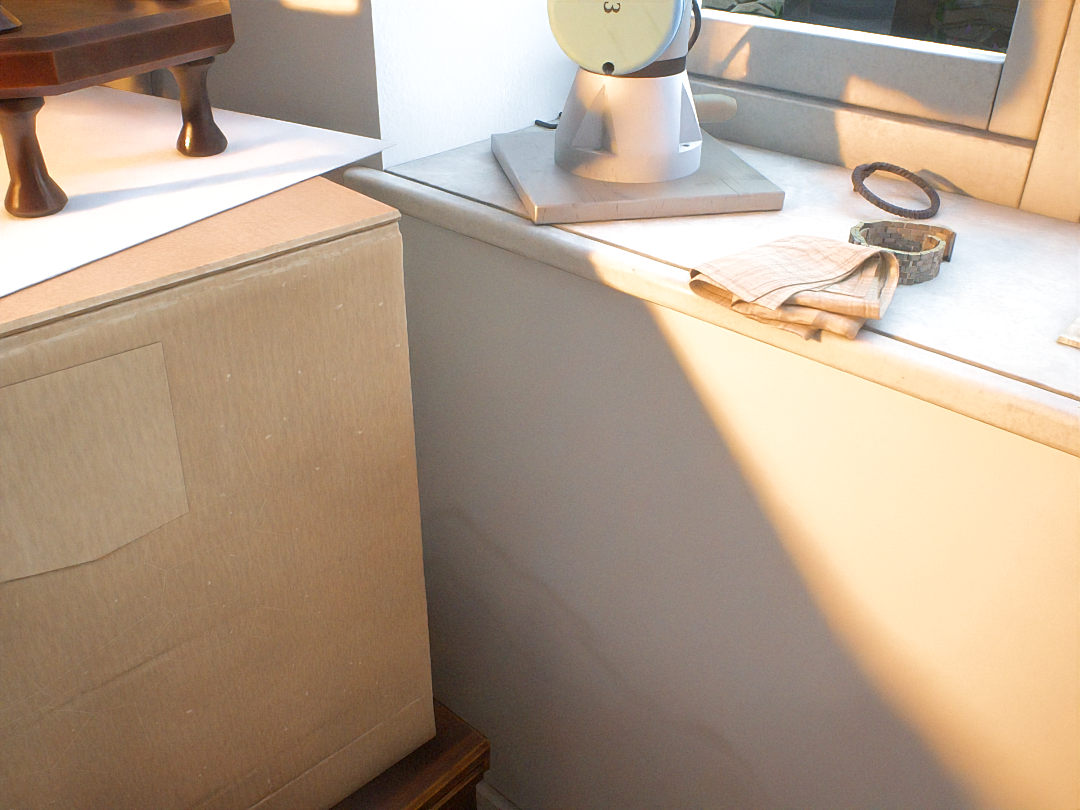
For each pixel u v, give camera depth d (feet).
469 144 3.062
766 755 2.715
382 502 2.371
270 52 2.994
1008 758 2.158
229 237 1.917
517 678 3.467
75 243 1.870
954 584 2.078
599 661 3.083
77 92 2.937
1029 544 1.922
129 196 2.109
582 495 2.814
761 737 2.700
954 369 1.820
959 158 2.670
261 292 1.894
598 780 3.370
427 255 2.862
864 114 2.813
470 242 2.709
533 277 2.593
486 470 3.089
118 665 2.009
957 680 2.170
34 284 1.717
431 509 3.409
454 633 3.648
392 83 2.753
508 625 3.367
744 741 2.756
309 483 2.181
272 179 2.215
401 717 2.781
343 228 1.976
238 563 2.129
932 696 2.236
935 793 2.345
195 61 2.239
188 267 1.785
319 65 2.855
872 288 2.032
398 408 2.283
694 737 2.906
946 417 1.938
